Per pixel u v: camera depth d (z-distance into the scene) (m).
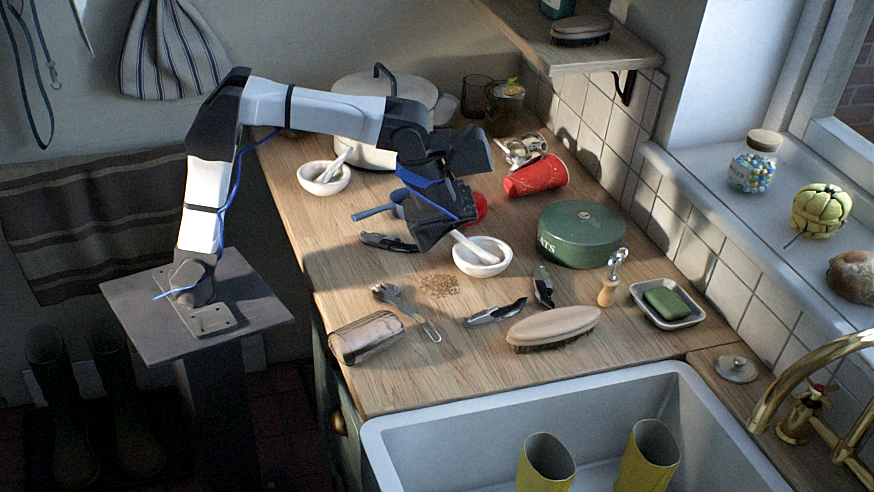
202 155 1.191
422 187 1.253
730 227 1.387
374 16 1.863
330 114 1.170
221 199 1.275
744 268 1.408
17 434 2.263
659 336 1.450
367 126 1.174
